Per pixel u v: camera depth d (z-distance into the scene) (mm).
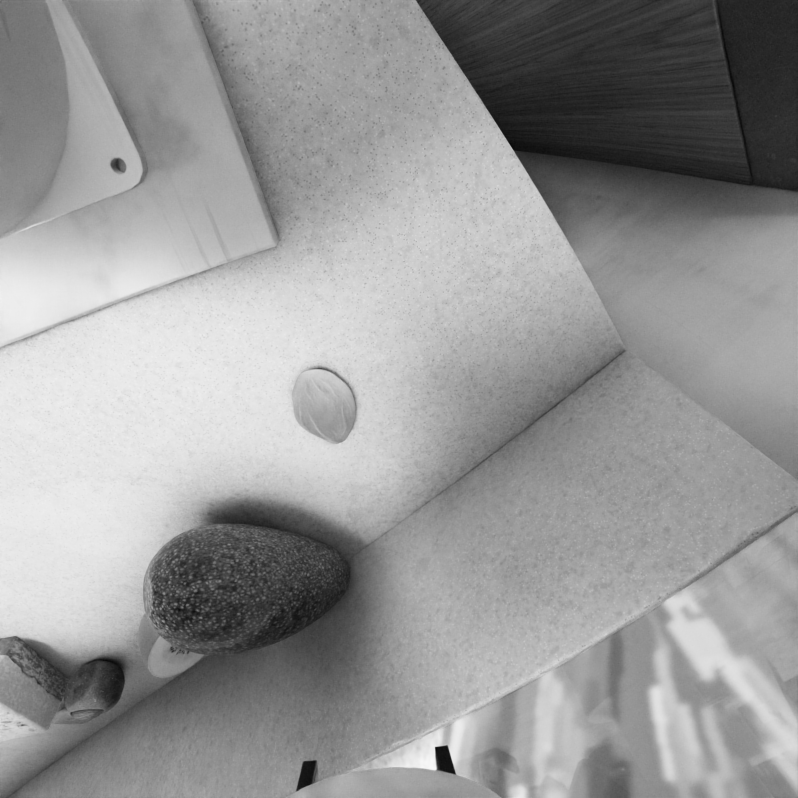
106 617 271
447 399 228
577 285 207
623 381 223
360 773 91
